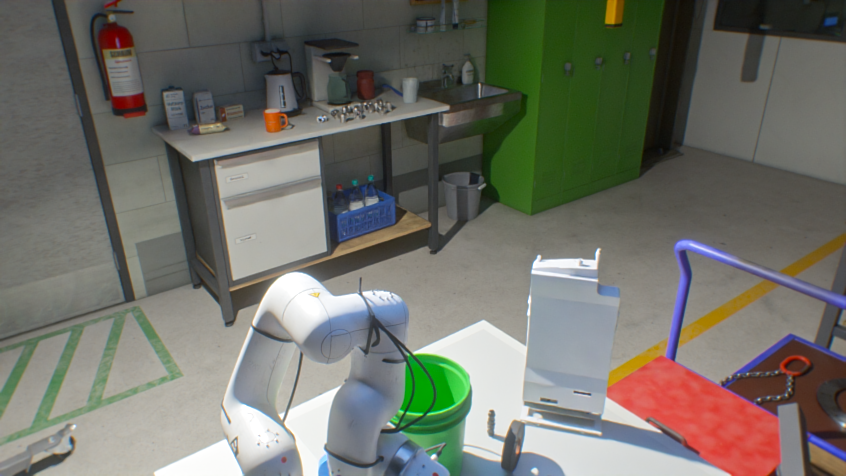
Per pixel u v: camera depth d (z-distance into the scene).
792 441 0.791
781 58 4.768
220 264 2.912
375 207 3.476
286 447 0.833
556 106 4.011
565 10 3.767
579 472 1.158
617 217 4.181
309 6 3.323
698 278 3.414
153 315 3.164
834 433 2.024
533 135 4.005
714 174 4.907
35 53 2.679
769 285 3.332
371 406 0.847
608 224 4.081
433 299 3.260
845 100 4.497
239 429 0.864
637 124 4.608
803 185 4.659
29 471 2.232
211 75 3.140
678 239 3.860
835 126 4.592
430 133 3.419
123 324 3.092
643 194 4.549
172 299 3.305
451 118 3.586
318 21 3.382
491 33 4.069
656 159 5.193
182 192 3.171
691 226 4.031
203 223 3.059
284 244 3.086
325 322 0.782
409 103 3.400
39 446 2.196
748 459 1.423
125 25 2.836
